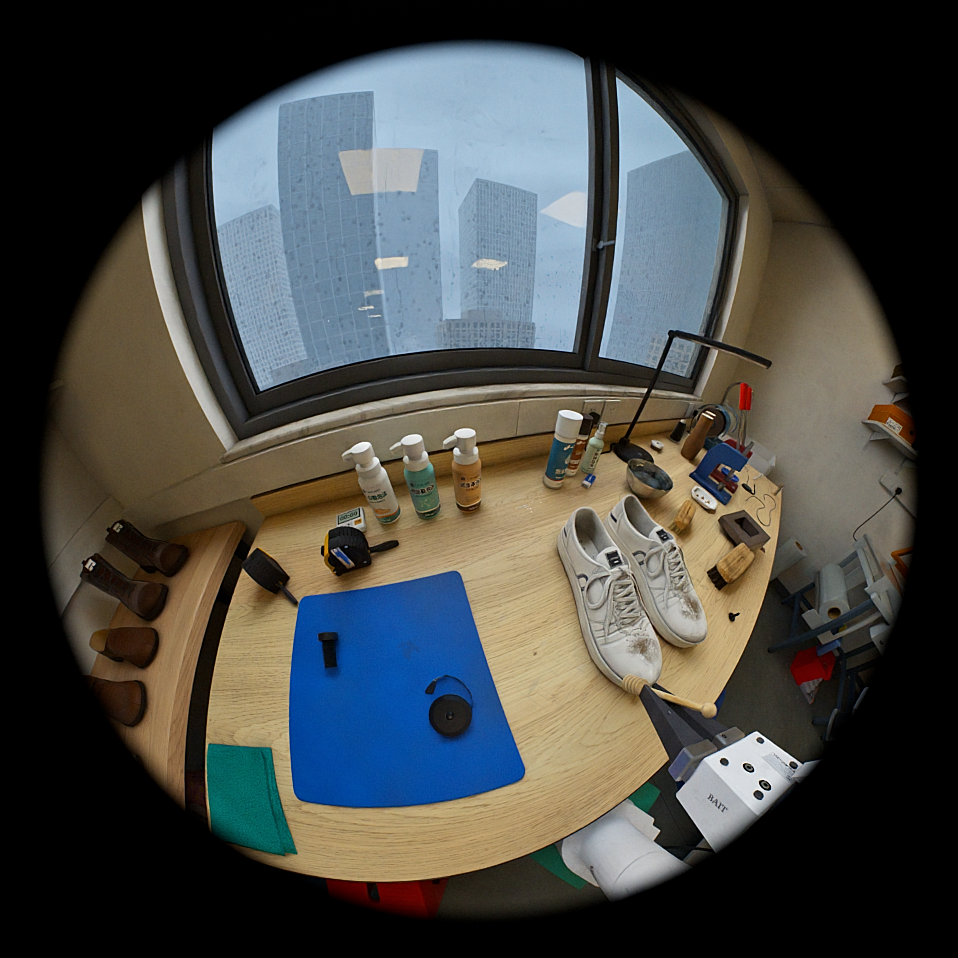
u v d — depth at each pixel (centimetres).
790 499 56.0
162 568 16.8
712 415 50.7
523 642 23.4
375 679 18.4
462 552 35.3
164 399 14.2
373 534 37.7
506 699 17.6
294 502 40.6
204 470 27.1
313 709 13.3
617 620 19.6
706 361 70.3
